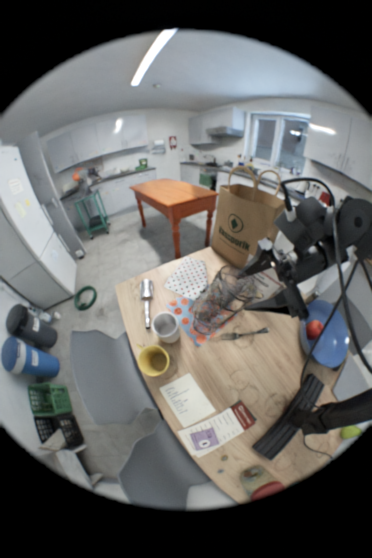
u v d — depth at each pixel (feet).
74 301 4.092
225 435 0.608
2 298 1.764
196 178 8.564
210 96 3.548
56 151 3.725
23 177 1.683
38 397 1.358
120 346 1.938
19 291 2.580
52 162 4.024
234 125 4.536
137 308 1.573
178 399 0.905
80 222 7.180
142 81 1.851
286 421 0.522
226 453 0.458
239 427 0.648
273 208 1.055
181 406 0.855
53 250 3.550
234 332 1.338
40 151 1.894
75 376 0.818
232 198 1.270
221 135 5.938
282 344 1.175
